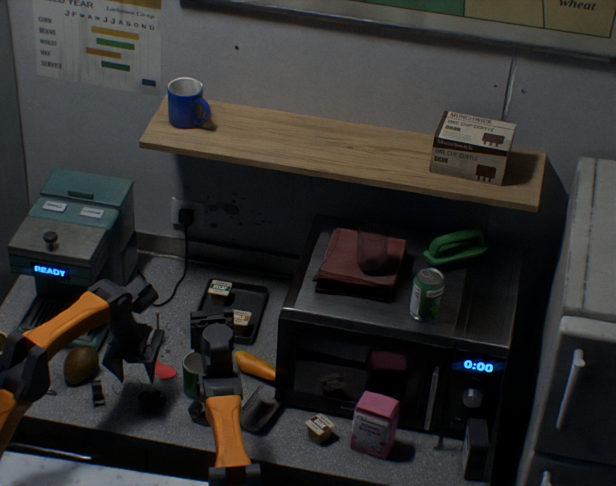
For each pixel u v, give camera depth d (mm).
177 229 3411
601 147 2990
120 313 2779
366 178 2918
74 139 3290
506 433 3641
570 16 2785
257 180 3254
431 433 3014
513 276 3018
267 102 3099
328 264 2936
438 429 2993
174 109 2996
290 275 3408
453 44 2899
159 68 3100
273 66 3032
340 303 2915
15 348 2648
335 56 2981
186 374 3010
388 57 2954
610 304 2584
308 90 3054
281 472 2936
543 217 3148
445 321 2887
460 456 2964
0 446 2693
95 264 3018
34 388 2654
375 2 2859
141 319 3259
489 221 3188
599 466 2748
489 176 2910
